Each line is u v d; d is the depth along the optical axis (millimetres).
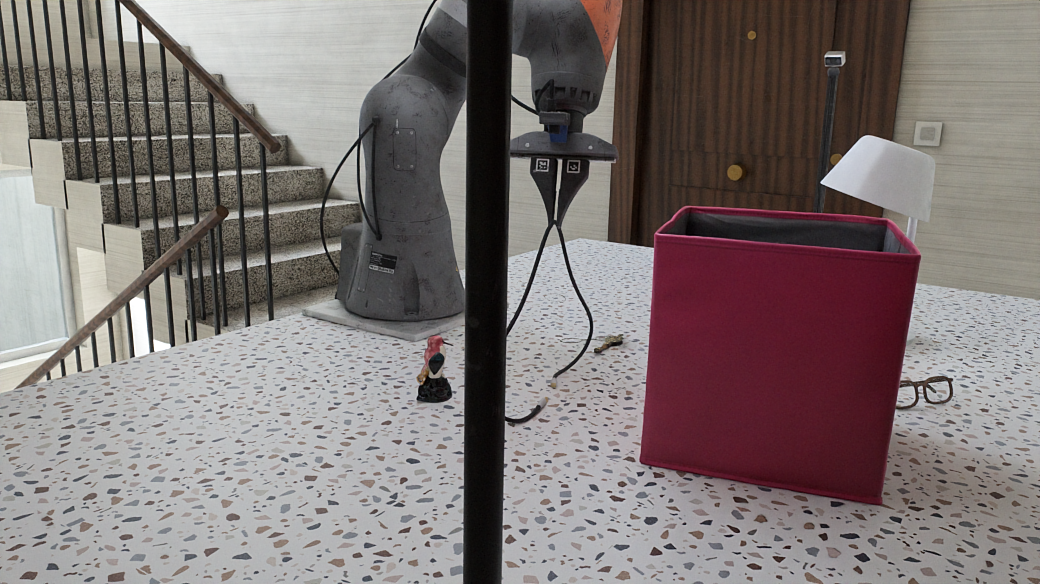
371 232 1479
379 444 979
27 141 3649
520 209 3714
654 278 893
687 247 870
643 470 929
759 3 2989
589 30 1071
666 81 3255
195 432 1000
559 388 1184
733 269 857
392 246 1461
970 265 2723
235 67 4650
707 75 3148
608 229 3455
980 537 803
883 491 894
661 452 932
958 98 2654
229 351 1312
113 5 5210
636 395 1164
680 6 3166
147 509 815
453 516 817
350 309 1508
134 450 946
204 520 797
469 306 328
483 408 335
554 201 1117
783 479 891
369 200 1462
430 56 1453
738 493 880
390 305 1460
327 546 757
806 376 857
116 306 3080
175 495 844
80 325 5707
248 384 1167
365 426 1031
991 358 1381
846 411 847
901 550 776
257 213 3806
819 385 854
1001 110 2593
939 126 2691
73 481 868
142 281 2939
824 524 820
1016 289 2661
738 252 852
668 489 885
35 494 839
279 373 1216
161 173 3894
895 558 762
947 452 999
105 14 5278
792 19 2934
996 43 2568
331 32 4177
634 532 796
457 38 1399
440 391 1122
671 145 3292
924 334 1516
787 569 739
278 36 4404
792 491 888
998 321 1622
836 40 2872
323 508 826
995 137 2616
